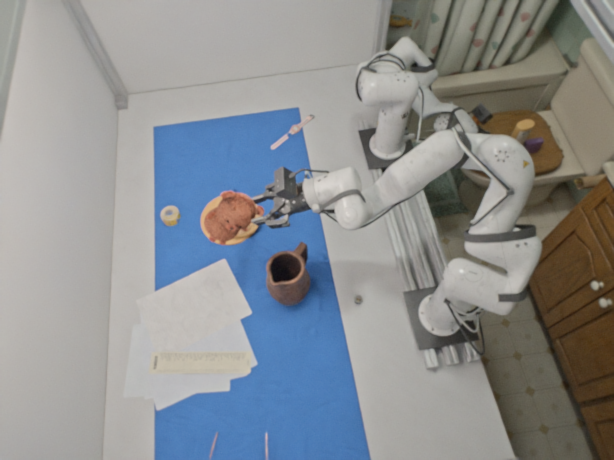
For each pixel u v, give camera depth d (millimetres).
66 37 1361
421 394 1226
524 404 1888
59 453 981
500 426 1186
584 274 1620
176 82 1752
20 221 970
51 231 1091
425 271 1367
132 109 1726
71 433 1040
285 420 1200
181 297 1366
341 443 1172
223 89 1767
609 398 1610
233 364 1269
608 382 1572
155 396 1232
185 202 1525
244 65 1734
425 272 1365
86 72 1472
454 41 2021
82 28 1460
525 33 2120
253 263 1415
